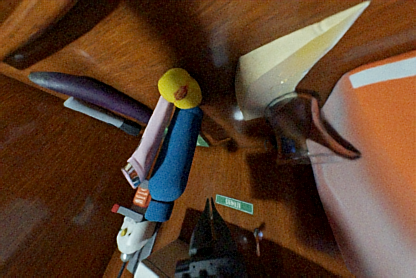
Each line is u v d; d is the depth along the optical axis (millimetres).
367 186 118
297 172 340
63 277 391
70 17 157
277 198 332
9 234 323
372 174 113
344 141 139
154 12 128
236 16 118
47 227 356
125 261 377
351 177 135
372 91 128
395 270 134
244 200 361
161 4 122
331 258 270
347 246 198
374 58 138
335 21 111
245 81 133
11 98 317
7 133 311
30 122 330
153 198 189
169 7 122
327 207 220
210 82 190
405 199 100
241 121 279
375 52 134
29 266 348
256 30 124
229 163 432
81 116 392
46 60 233
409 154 104
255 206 344
